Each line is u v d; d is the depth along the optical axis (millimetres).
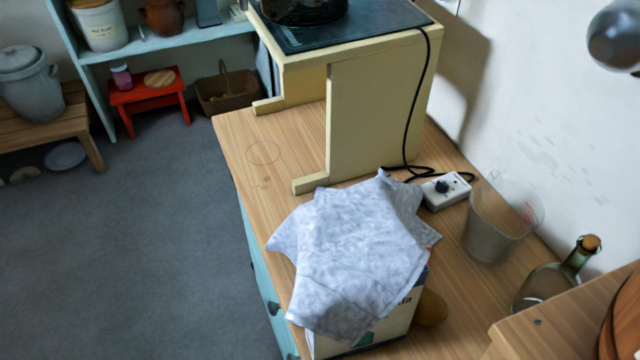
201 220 1786
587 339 384
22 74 1641
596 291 416
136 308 1519
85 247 1699
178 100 2189
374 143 795
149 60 2133
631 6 444
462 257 718
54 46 1922
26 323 1484
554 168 674
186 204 1847
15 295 1558
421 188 771
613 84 544
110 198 1875
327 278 471
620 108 545
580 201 645
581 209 647
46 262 1653
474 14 744
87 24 1730
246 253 1672
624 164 561
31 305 1530
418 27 656
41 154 2073
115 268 1632
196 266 1635
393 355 608
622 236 594
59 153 2064
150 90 2025
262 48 2107
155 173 1977
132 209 1831
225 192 1892
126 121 2059
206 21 1956
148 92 2014
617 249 608
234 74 2328
